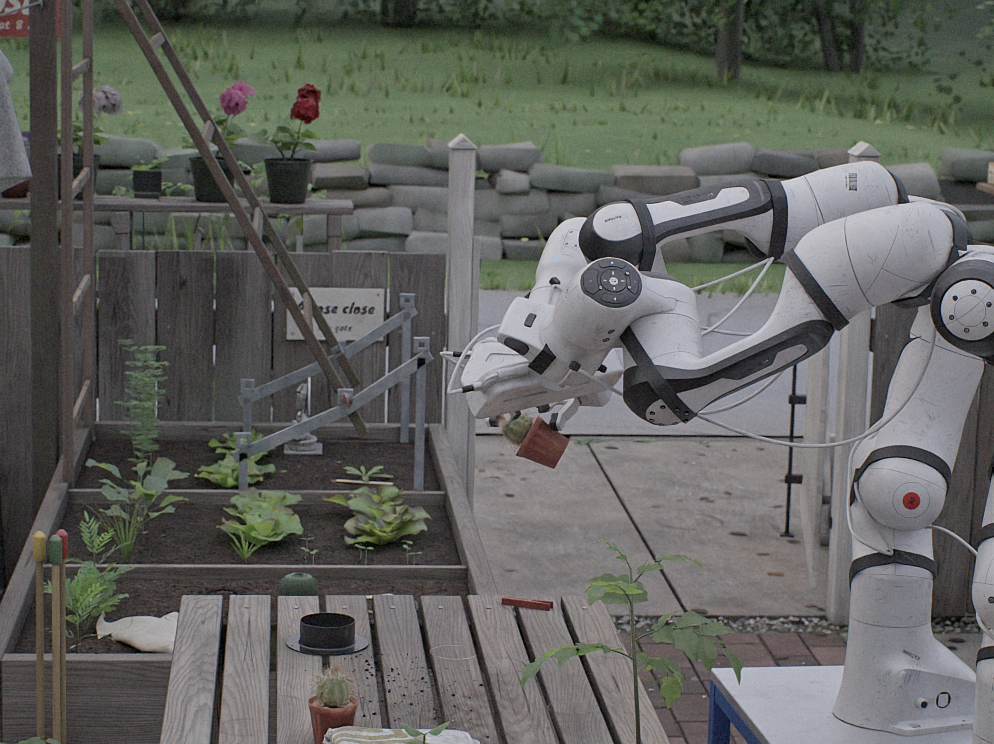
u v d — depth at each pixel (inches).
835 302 112.24
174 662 127.89
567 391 122.04
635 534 288.97
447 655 130.41
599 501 305.16
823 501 255.57
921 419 129.16
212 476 218.69
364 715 119.92
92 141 229.68
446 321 245.98
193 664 127.64
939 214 111.52
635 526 294.78
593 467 324.36
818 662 240.69
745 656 241.54
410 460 229.74
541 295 128.20
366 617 137.14
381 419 244.35
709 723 142.56
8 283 238.79
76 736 162.04
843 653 243.32
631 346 115.22
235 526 196.30
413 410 244.46
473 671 127.73
